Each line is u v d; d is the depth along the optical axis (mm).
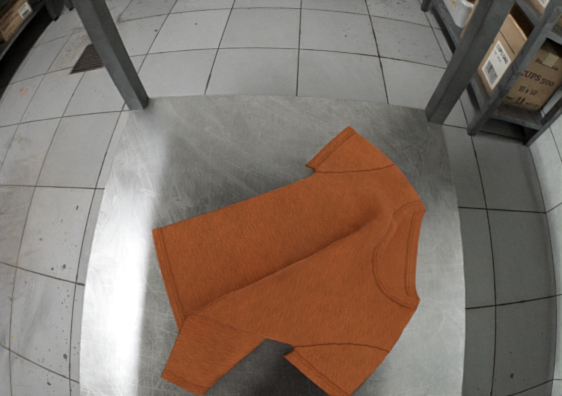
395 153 614
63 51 1153
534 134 871
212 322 483
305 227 550
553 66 625
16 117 1002
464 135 951
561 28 492
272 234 545
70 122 970
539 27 483
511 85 689
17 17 993
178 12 1202
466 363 681
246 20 1157
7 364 625
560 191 766
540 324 704
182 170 596
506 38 679
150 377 450
